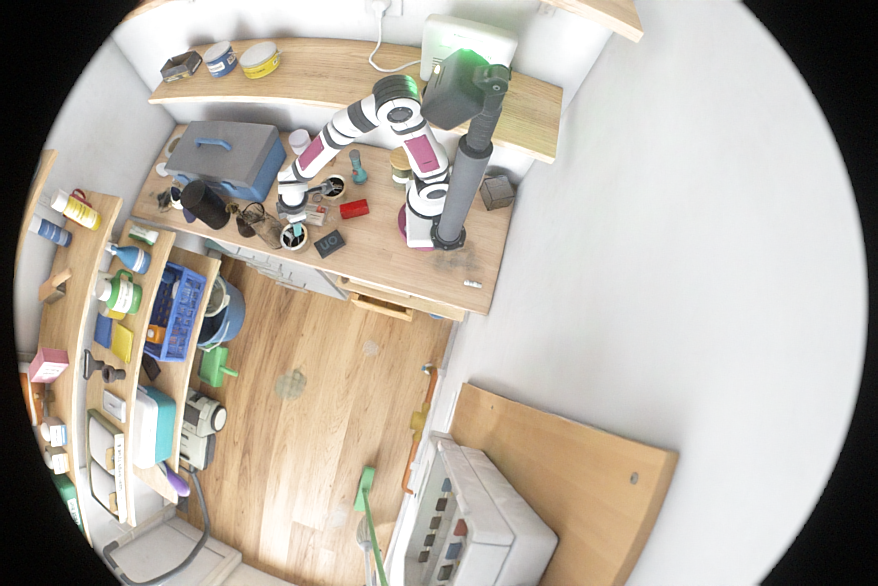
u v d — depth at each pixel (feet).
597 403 1.017
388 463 5.666
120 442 2.559
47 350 1.459
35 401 1.371
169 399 3.820
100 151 2.193
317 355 5.871
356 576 5.156
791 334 0.357
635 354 0.891
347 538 5.315
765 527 0.255
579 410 1.120
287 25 1.865
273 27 1.875
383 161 3.547
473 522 0.849
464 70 1.065
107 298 2.359
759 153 0.463
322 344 5.912
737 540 0.300
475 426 2.326
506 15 1.587
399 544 4.530
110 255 2.976
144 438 3.082
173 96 1.834
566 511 0.848
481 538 0.781
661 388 0.725
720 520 0.368
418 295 3.345
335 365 5.874
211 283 4.307
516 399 1.835
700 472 0.486
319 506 5.387
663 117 0.914
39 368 1.343
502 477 1.408
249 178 2.854
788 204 0.384
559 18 1.483
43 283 1.614
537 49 1.808
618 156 1.275
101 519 2.442
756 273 0.479
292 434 5.585
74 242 1.943
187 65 1.749
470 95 1.072
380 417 5.796
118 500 2.300
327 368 5.852
